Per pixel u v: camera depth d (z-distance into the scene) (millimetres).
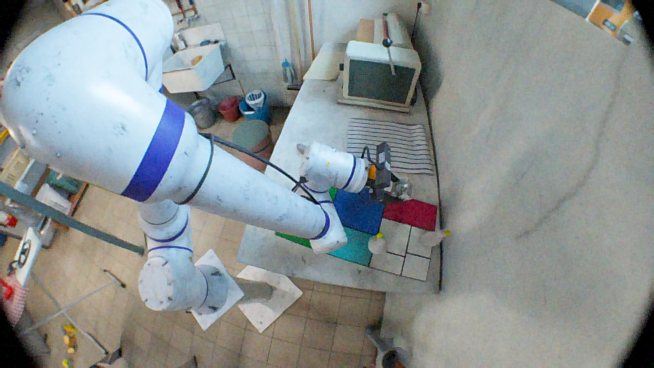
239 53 1636
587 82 148
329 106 999
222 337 1069
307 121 947
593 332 91
